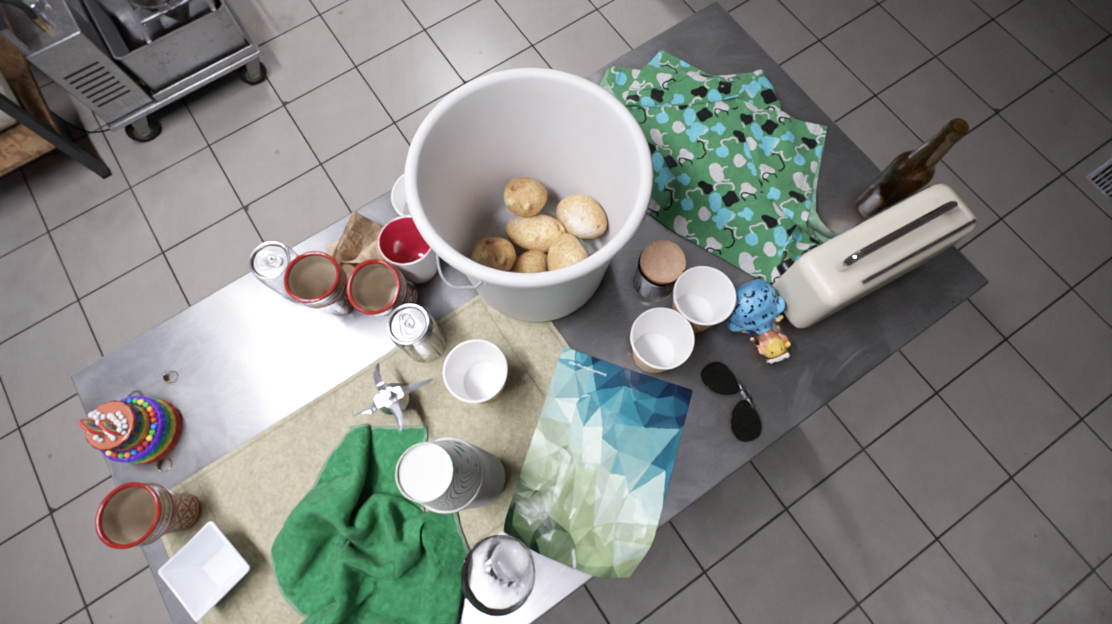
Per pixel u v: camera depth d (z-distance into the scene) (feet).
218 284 6.304
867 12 7.256
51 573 5.447
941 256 3.103
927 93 6.879
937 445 5.654
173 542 2.729
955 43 7.097
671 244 2.832
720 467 2.794
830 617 5.216
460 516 2.740
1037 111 6.777
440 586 2.547
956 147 6.652
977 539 5.390
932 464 5.601
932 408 5.762
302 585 2.644
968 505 5.482
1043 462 5.587
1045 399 5.768
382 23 7.343
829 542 5.406
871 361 2.938
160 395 2.951
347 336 3.028
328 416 2.895
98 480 5.697
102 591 5.392
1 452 5.797
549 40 7.215
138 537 2.498
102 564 5.463
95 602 5.364
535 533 2.710
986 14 7.213
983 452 5.625
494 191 3.044
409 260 3.118
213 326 3.058
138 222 6.550
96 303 6.262
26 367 6.060
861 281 2.514
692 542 5.427
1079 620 5.173
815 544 5.403
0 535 5.558
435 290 3.097
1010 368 5.868
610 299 3.064
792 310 2.841
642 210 2.210
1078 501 5.474
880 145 6.678
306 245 3.191
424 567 2.661
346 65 7.155
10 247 6.484
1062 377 5.832
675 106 3.411
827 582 5.303
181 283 6.316
